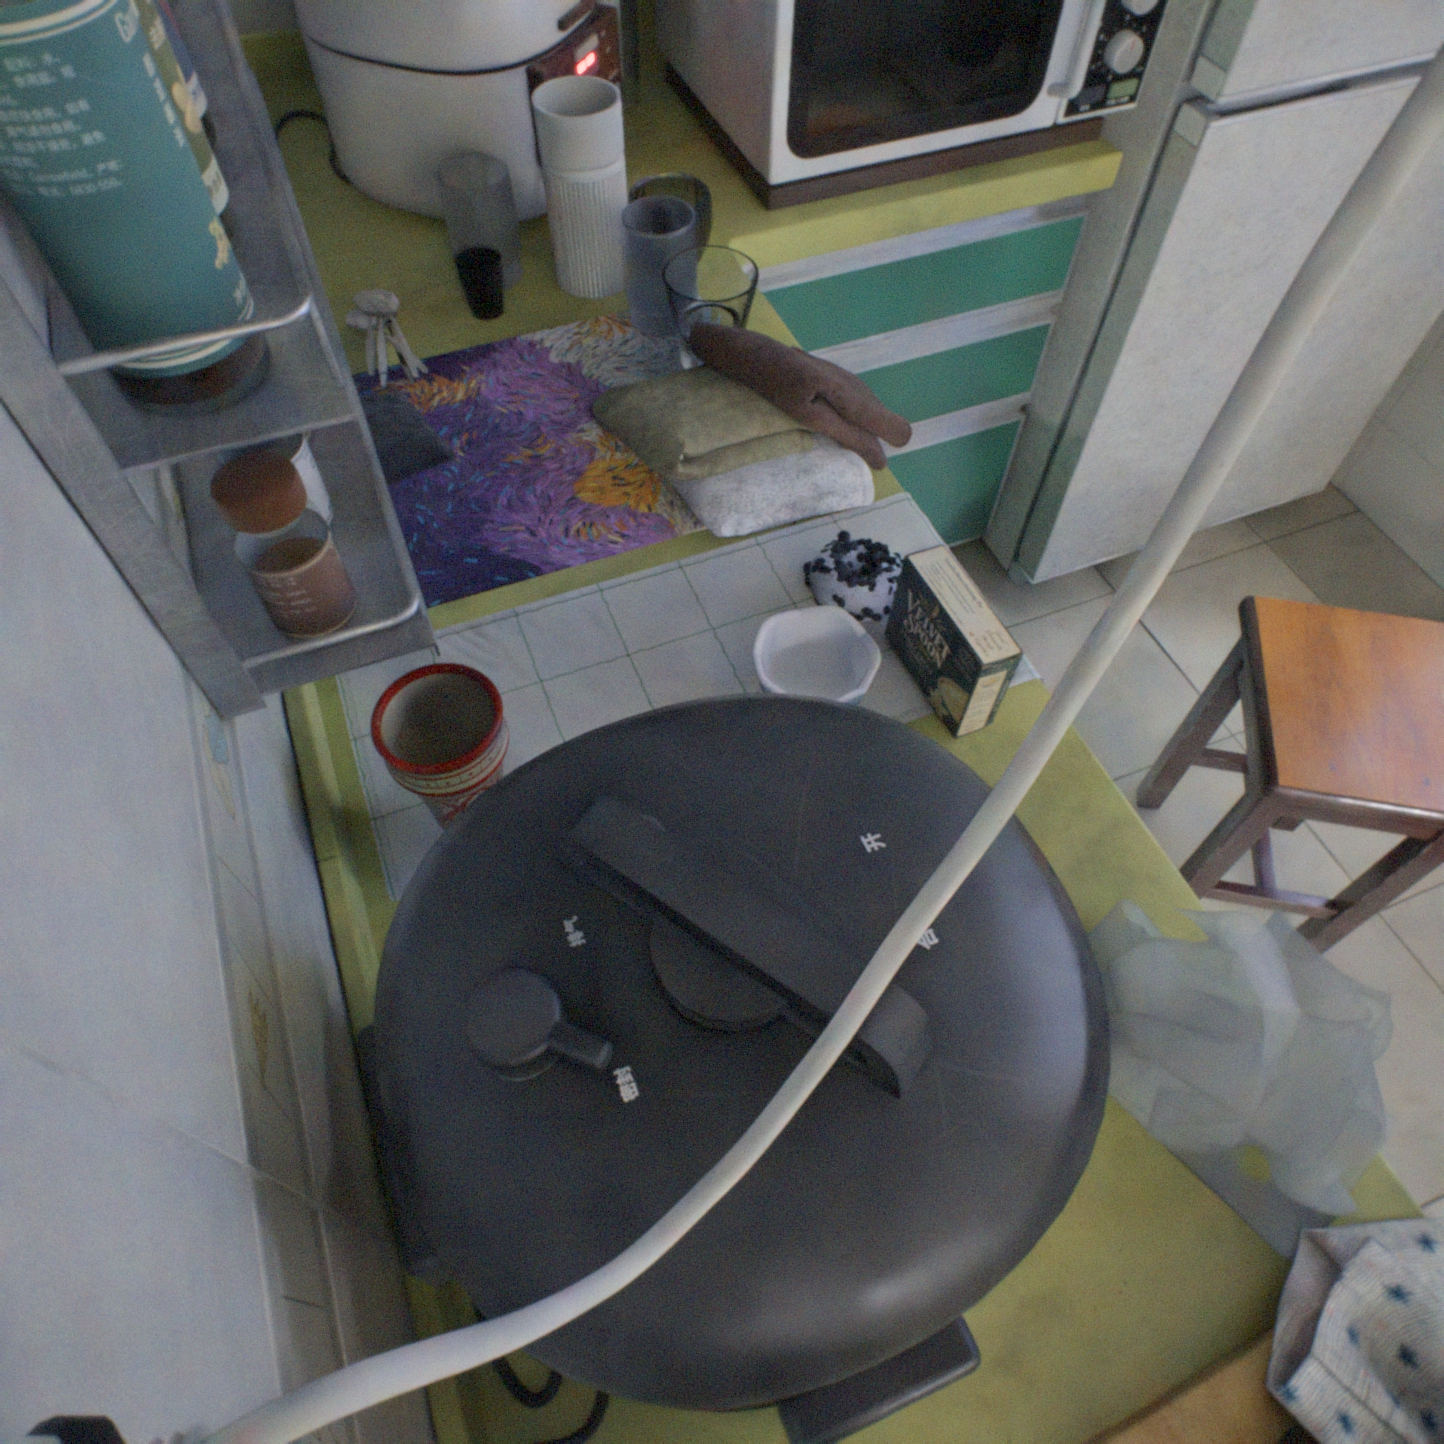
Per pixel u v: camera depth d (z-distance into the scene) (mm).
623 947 383
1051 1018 376
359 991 596
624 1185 339
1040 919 398
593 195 973
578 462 917
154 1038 318
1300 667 1186
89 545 412
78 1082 263
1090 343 1426
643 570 848
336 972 604
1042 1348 541
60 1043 260
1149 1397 529
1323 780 1101
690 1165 341
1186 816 1577
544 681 783
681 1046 363
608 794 423
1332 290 128
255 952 455
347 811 719
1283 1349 519
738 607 826
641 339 1018
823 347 1321
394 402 950
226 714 527
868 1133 348
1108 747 1647
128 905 331
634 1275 205
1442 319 1692
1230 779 1614
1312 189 1260
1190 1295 555
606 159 952
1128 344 1355
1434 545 1830
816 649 778
